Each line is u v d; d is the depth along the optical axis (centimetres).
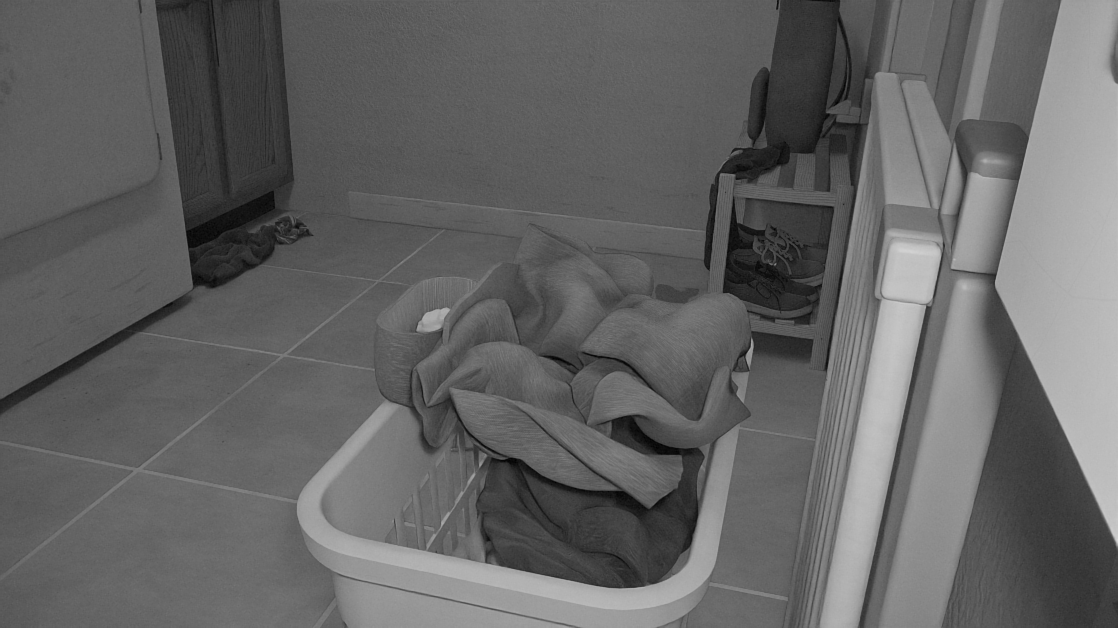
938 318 34.2
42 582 129.1
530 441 58.6
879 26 204.8
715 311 67.8
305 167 287.4
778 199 190.1
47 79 166.6
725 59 242.3
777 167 202.0
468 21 256.4
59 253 179.0
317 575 132.7
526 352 65.4
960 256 31.9
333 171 285.4
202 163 241.7
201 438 165.9
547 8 249.3
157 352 197.3
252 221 282.6
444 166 275.0
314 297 228.5
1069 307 16.8
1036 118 21.0
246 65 254.8
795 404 185.6
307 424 171.8
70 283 182.9
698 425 58.2
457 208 277.8
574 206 269.0
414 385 60.7
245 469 157.2
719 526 57.5
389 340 66.5
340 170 284.6
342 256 256.4
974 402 32.9
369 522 66.5
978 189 30.9
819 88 208.5
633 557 61.7
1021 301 20.2
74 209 177.7
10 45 157.7
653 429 61.3
